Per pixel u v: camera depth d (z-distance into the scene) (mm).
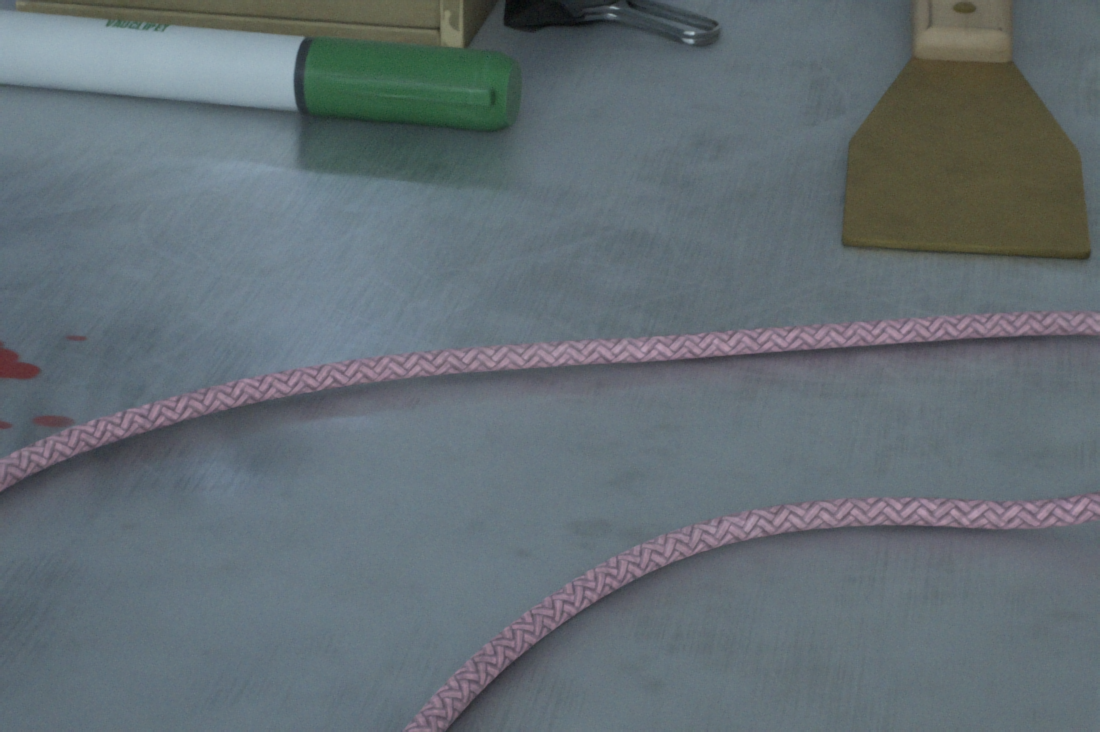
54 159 607
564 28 700
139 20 690
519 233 571
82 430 471
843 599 431
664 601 430
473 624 422
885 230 569
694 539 441
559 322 529
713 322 530
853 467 474
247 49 630
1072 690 407
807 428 488
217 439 480
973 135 612
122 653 413
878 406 496
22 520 451
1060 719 400
